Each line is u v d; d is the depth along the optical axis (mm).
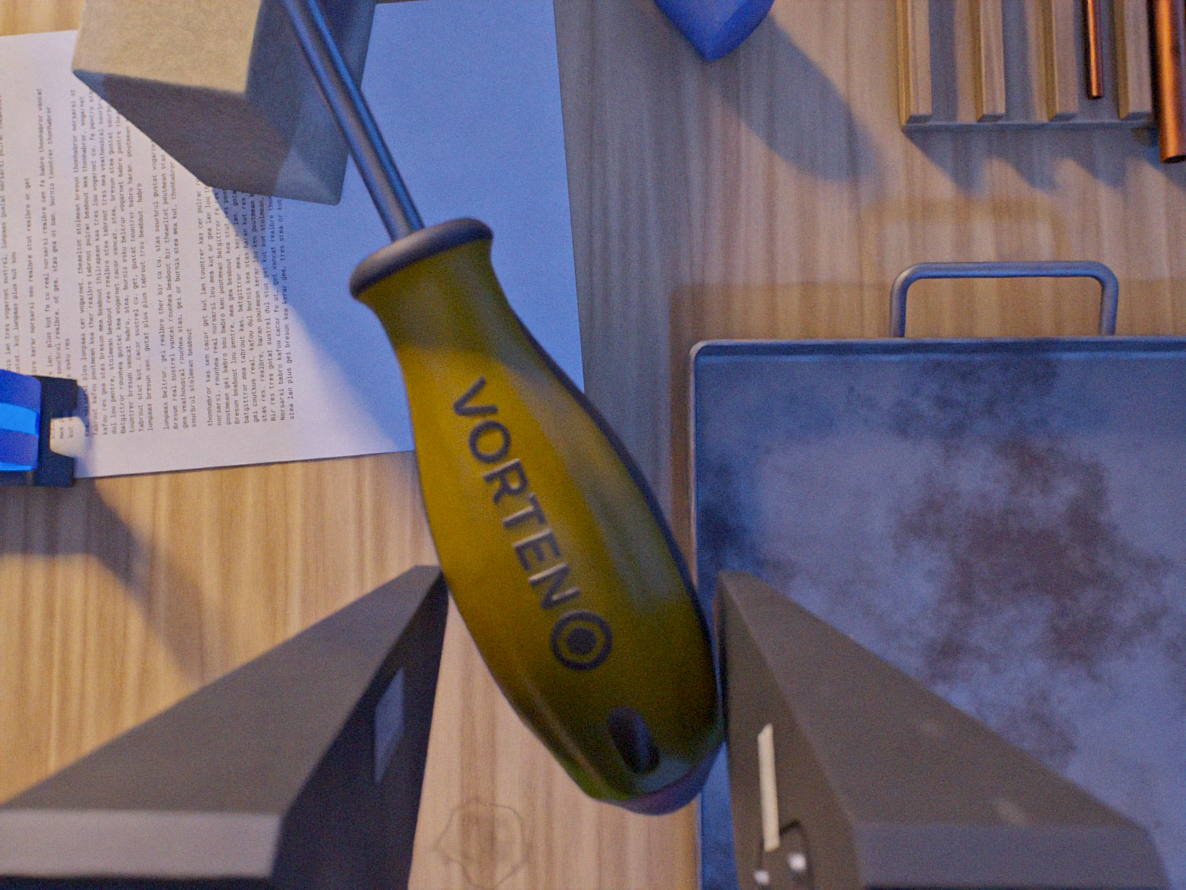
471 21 455
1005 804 86
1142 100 430
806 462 436
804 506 434
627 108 452
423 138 451
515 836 428
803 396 438
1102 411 436
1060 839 82
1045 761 425
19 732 434
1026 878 79
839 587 431
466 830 428
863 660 124
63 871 78
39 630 437
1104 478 434
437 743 431
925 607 430
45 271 449
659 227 448
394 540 438
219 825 81
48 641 437
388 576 437
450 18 456
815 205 448
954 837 82
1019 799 87
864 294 444
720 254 446
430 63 454
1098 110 440
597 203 449
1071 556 431
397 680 128
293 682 112
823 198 448
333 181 433
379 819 120
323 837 94
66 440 443
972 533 432
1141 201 446
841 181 448
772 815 116
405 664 135
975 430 436
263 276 447
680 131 451
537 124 451
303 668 117
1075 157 448
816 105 451
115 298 448
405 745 136
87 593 438
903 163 449
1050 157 448
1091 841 82
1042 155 448
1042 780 91
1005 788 89
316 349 445
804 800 101
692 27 425
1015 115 440
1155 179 447
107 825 81
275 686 111
